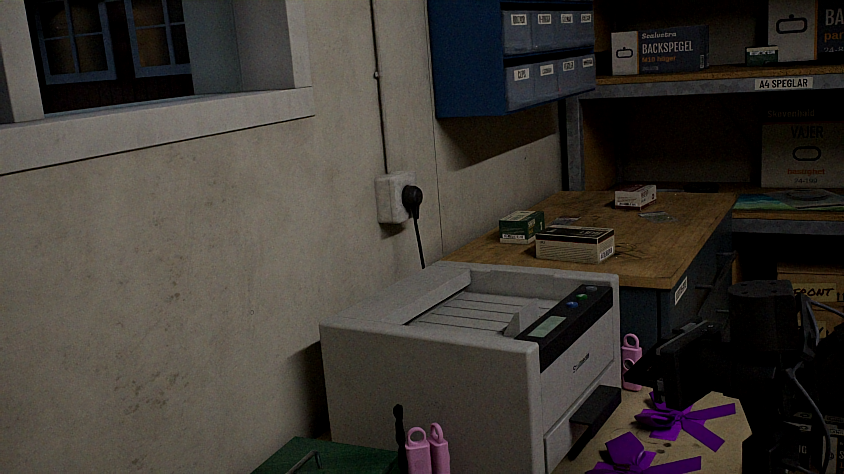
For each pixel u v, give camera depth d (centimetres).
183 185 104.6
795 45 227.5
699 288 163.9
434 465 109.3
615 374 132.0
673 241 164.2
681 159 259.7
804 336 81.8
